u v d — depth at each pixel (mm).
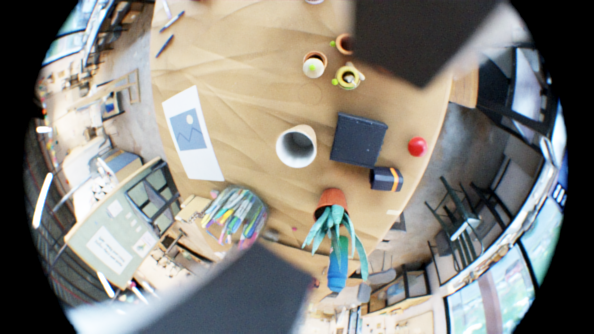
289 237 762
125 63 1306
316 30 299
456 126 921
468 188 1137
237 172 612
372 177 453
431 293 1437
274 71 385
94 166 1985
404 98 332
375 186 412
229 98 456
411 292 1991
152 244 1973
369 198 525
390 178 393
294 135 471
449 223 1458
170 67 426
